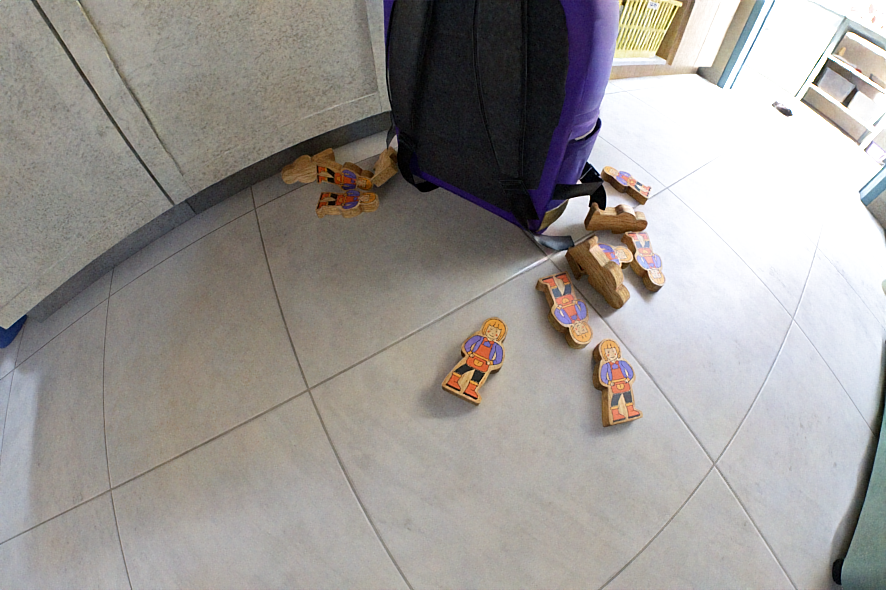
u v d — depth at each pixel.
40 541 0.180
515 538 0.275
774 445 0.294
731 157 0.699
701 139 0.735
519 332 0.409
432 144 0.470
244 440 0.325
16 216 0.235
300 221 0.520
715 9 0.742
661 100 0.867
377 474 0.314
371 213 0.526
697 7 0.701
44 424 0.281
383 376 0.377
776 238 0.521
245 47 0.343
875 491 0.181
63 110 0.217
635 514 0.278
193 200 0.516
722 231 0.521
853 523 0.196
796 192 0.644
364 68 0.484
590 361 0.385
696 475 0.293
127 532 0.230
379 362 0.387
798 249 0.506
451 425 0.346
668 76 1.053
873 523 0.154
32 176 0.229
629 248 0.482
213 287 0.447
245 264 0.471
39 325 0.388
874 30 0.693
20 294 0.292
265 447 0.323
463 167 0.470
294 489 0.299
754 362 0.368
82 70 0.203
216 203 0.557
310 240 0.496
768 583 0.192
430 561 0.263
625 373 0.354
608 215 0.470
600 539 0.267
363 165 0.602
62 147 0.245
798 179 0.693
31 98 0.175
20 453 0.241
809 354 0.364
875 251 0.527
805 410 0.313
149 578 0.204
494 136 0.343
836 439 0.275
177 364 0.372
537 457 0.324
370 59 0.475
